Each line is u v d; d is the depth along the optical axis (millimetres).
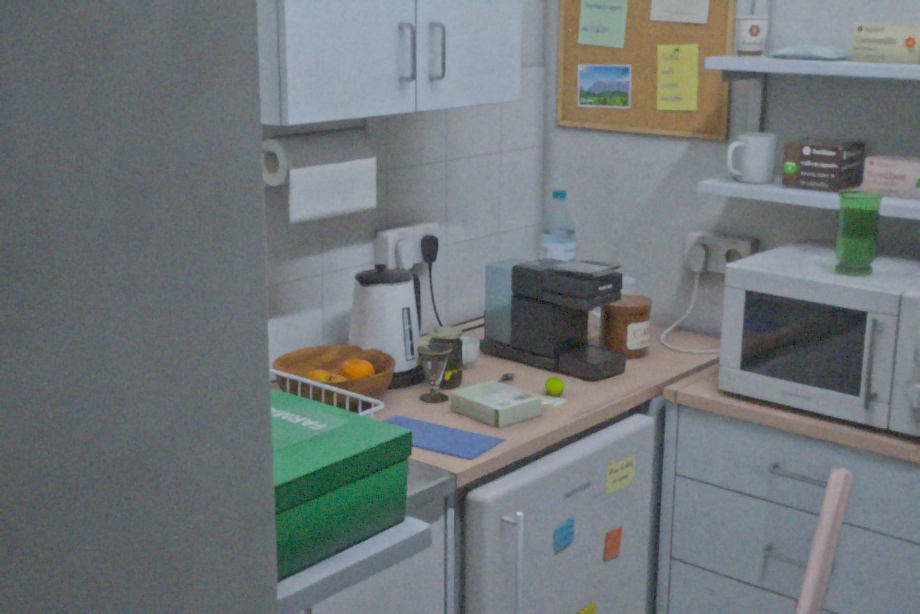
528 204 3099
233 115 823
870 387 2183
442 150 2811
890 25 2353
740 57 2535
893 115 2515
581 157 3036
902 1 2460
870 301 2195
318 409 1140
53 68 716
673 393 2483
